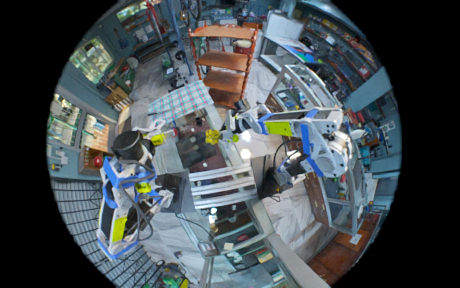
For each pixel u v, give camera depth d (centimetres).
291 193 133.9
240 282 27.2
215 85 124.5
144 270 58.7
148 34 170.1
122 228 11.6
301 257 90.3
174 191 41.0
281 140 157.9
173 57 235.3
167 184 46.3
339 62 156.1
